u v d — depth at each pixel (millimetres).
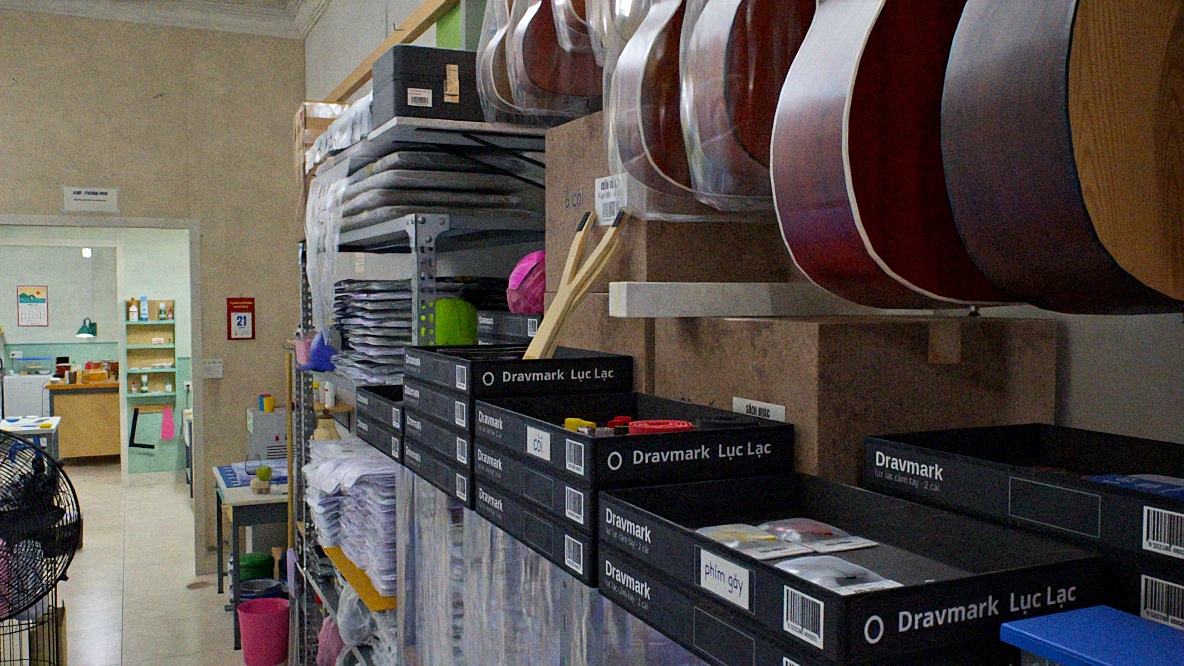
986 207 725
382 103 2154
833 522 1056
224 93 6319
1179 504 720
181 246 9313
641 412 1448
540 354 1492
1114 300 722
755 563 753
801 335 1118
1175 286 691
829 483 1061
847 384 1110
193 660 4924
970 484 900
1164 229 688
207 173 6300
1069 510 805
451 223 2206
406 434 1714
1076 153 654
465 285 2772
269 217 6466
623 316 1295
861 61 859
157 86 6159
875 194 863
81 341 11873
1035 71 675
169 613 5635
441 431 1511
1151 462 1006
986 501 883
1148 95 683
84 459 10698
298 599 4449
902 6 879
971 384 1183
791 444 1118
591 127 1622
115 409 10293
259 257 6452
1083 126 657
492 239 3180
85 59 5990
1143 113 681
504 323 2016
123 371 9157
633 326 1494
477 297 2660
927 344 1153
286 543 6244
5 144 5840
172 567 6563
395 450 1770
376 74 2200
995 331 1195
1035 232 698
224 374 6397
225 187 6347
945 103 749
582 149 1655
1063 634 646
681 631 856
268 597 5218
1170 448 988
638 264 1486
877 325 1123
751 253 1543
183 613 5635
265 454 6167
